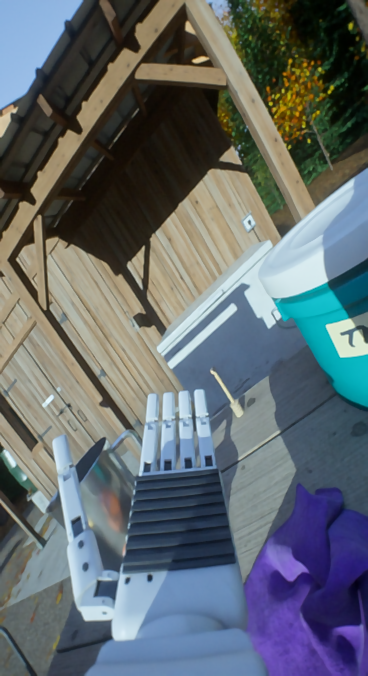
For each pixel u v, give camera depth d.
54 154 1.205
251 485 0.304
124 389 2.798
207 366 1.827
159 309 2.468
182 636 0.070
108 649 0.068
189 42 1.614
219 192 2.109
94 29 0.979
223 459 0.385
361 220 0.162
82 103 1.125
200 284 2.363
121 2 0.979
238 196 2.112
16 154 1.130
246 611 0.103
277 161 1.087
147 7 0.986
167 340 1.809
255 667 0.059
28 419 3.137
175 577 0.113
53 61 0.930
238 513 0.287
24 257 2.526
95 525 0.325
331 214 0.250
